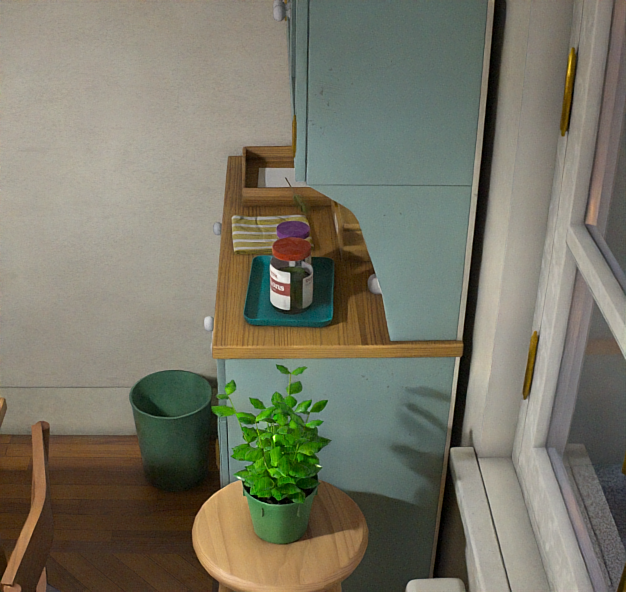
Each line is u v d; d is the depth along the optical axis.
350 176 1.631
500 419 1.726
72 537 2.581
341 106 1.569
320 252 2.075
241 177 2.388
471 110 1.579
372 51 1.524
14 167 2.525
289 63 2.033
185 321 2.781
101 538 2.583
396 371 1.821
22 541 1.371
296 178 1.633
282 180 2.342
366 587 2.108
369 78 1.547
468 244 1.703
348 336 1.809
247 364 1.802
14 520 2.626
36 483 1.477
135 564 2.507
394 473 1.945
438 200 1.659
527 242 1.550
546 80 1.415
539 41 1.384
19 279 2.693
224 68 2.416
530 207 1.519
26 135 2.481
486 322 1.701
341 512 1.736
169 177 2.559
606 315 1.260
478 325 1.767
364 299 1.919
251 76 2.430
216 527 1.698
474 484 1.707
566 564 1.417
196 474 2.742
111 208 2.596
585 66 1.317
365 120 1.582
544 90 1.422
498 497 1.678
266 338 1.800
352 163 1.620
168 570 2.493
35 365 2.838
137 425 2.668
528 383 1.628
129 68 2.405
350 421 1.876
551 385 1.559
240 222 2.156
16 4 2.306
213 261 2.688
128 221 2.618
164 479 2.722
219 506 1.743
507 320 1.622
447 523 2.069
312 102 1.564
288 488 1.597
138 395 2.734
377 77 1.546
